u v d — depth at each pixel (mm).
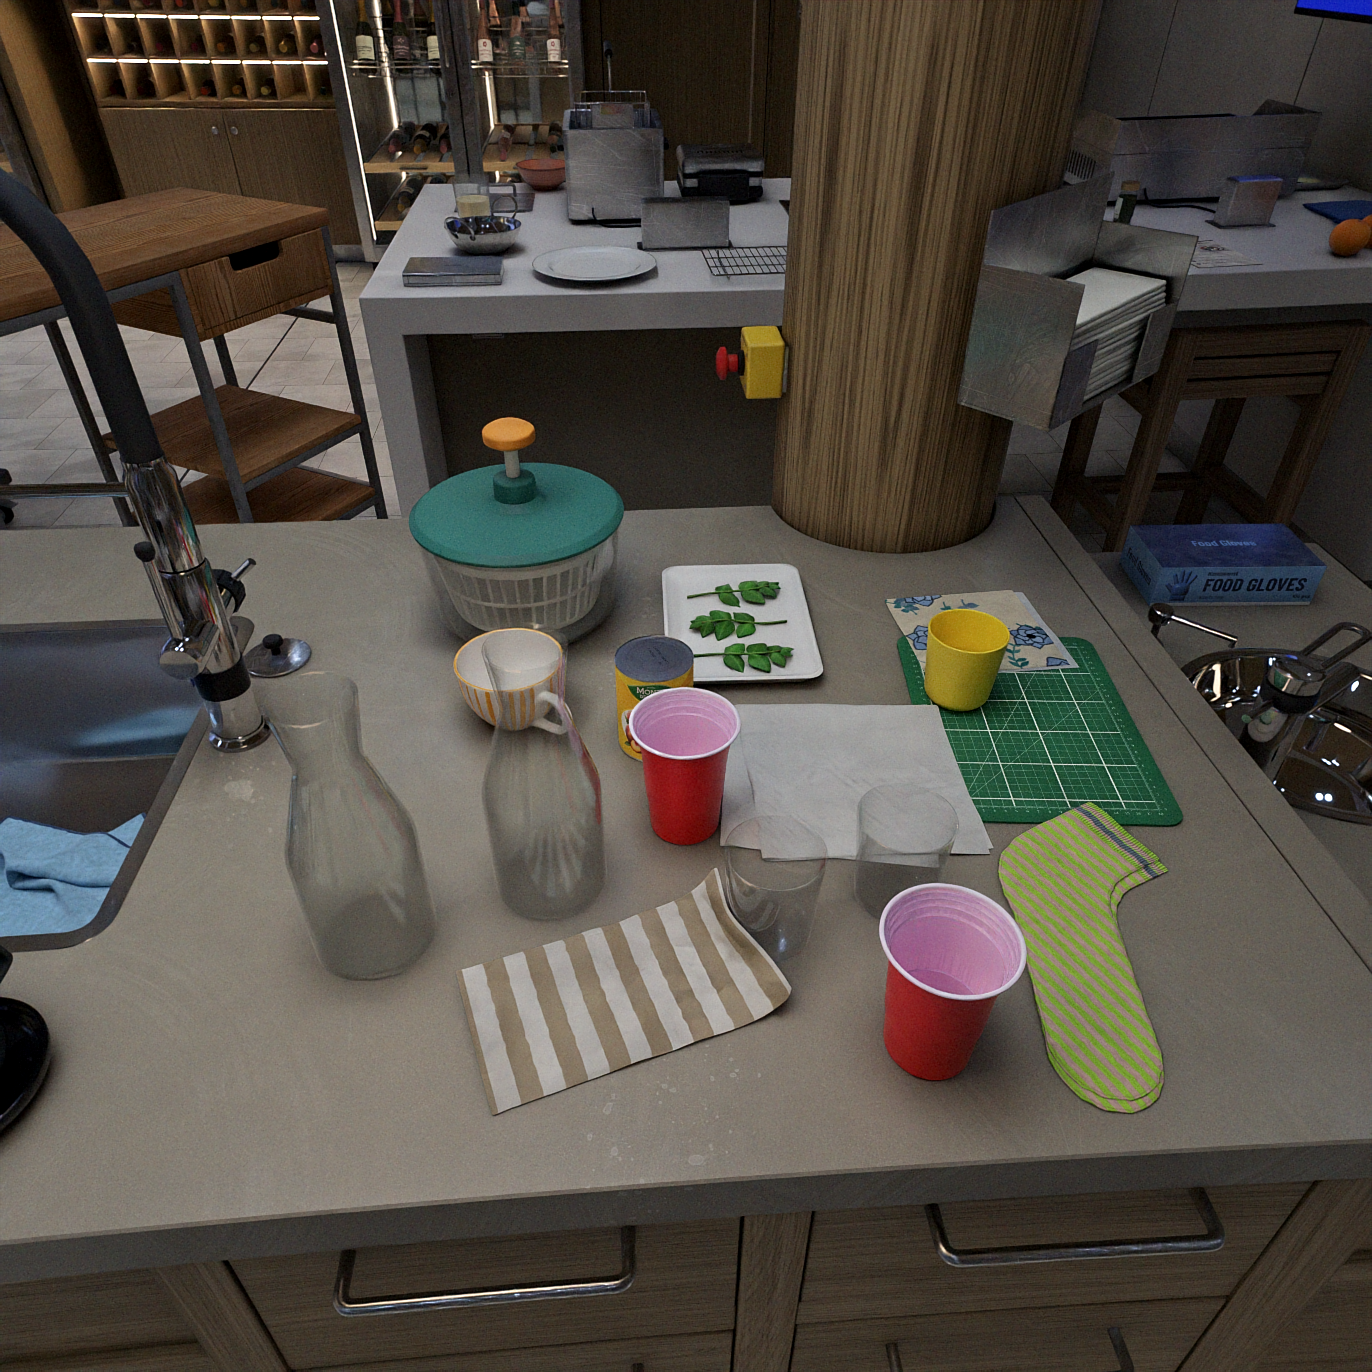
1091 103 4328
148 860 889
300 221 2425
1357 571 2786
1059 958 796
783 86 5624
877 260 1114
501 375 2533
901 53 999
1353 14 2585
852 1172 668
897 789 950
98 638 1184
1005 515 1394
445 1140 685
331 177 5406
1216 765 984
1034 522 1379
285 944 815
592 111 2480
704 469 2727
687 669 939
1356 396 2767
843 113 1060
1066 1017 754
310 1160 675
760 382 1288
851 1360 918
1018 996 774
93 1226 644
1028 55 995
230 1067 729
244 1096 711
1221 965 797
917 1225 768
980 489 1307
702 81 5581
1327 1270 957
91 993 781
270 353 4535
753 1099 707
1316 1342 1102
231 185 5400
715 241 2425
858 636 1161
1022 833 908
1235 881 866
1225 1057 734
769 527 1370
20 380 4254
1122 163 2670
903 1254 796
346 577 1269
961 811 924
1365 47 2815
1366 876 1003
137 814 1214
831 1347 897
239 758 996
